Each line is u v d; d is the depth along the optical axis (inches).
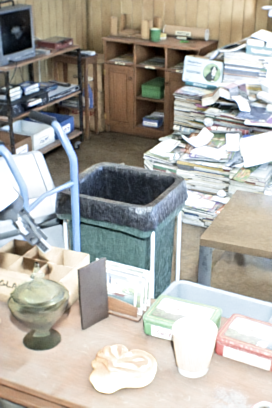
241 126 175.16
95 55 207.37
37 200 82.79
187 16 211.84
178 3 211.35
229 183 162.24
